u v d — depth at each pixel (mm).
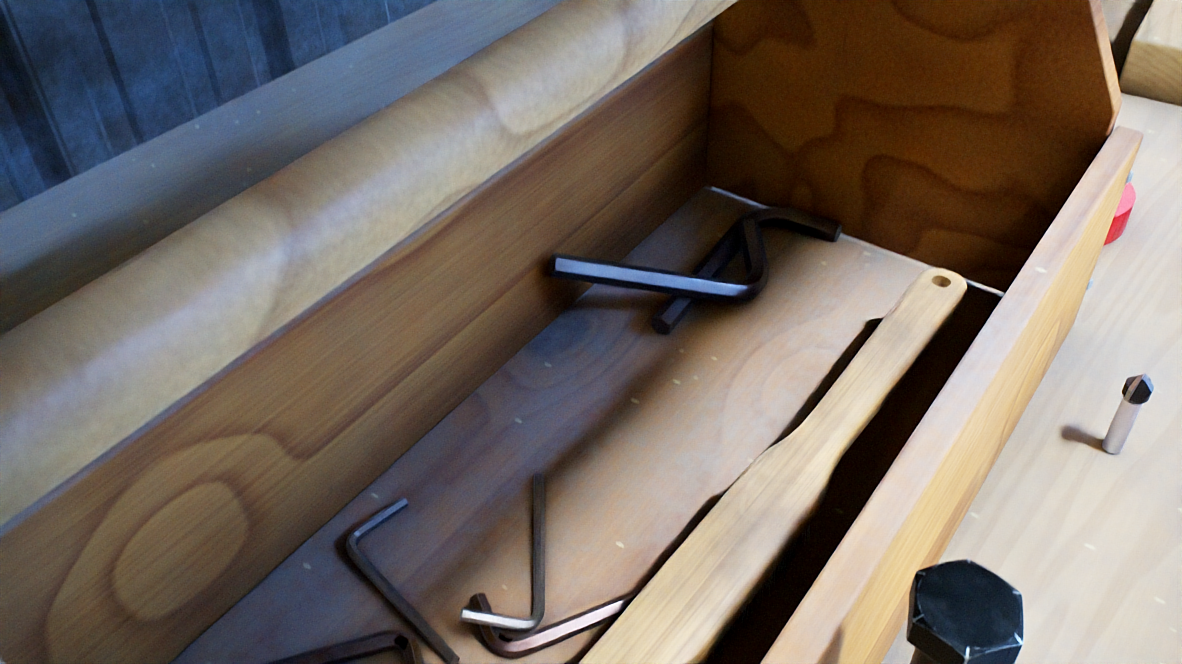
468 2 817
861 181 531
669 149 545
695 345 495
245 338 193
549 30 251
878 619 326
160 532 348
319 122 684
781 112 537
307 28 966
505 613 387
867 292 521
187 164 649
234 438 360
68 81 807
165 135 676
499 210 439
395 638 373
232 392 351
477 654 375
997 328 353
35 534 307
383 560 406
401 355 421
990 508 433
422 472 440
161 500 343
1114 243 566
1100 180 417
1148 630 389
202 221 195
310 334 372
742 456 442
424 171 219
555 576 399
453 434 456
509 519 420
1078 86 440
